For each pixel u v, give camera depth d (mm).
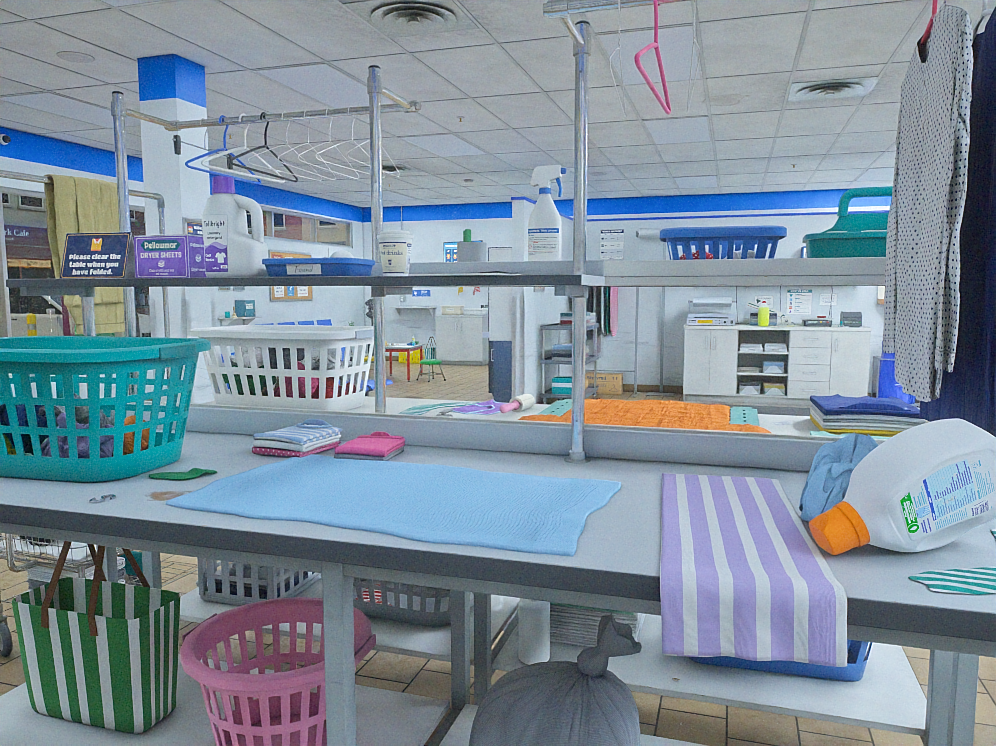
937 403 1461
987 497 1125
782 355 9206
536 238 2027
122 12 4213
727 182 10887
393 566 1208
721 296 9367
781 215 9051
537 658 2133
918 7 4165
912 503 1107
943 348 1149
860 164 9349
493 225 13317
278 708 1882
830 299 8992
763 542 1216
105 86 5745
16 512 1443
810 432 2068
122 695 1790
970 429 1134
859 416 2088
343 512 1379
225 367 2545
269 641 2831
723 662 2123
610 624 1480
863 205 11518
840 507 1156
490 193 12076
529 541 1214
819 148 8293
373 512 1375
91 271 2026
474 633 2118
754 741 2199
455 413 2520
